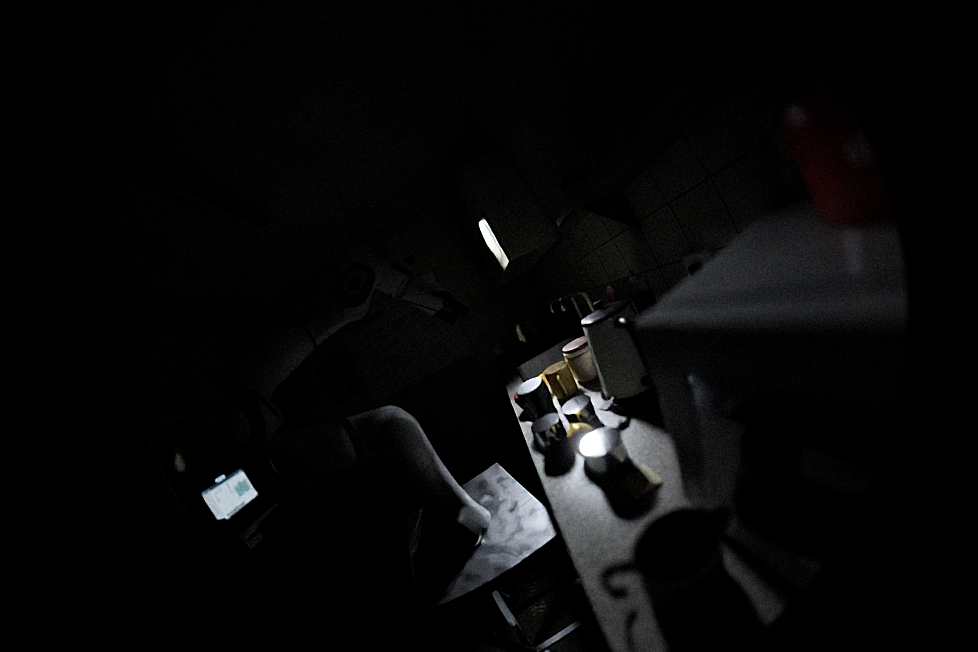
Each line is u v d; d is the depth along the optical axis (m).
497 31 0.487
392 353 2.012
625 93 0.359
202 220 0.571
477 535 0.410
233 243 0.895
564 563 0.697
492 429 2.059
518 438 2.071
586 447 0.334
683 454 0.164
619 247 0.749
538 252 1.289
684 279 0.530
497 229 1.125
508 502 0.512
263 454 1.238
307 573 0.447
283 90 0.420
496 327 2.088
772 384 0.063
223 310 1.259
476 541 0.397
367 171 1.241
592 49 0.321
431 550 0.383
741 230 0.299
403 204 1.839
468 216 1.517
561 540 0.349
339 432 0.382
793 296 0.054
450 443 2.032
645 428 0.368
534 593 0.600
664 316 0.148
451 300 0.589
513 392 0.976
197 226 0.561
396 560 1.031
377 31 0.416
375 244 2.041
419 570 0.341
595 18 0.232
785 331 0.052
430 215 2.080
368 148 1.066
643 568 0.117
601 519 0.238
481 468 1.975
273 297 1.753
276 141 0.620
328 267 2.005
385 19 0.374
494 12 0.404
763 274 0.088
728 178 0.270
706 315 0.107
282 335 0.374
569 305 1.489
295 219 1.183
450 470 2.022
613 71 0.334
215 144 0.355
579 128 0.460
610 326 0.453
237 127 0.391
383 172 1.339
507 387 1.082
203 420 0.826
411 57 0.629
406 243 2.060
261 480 1.100
